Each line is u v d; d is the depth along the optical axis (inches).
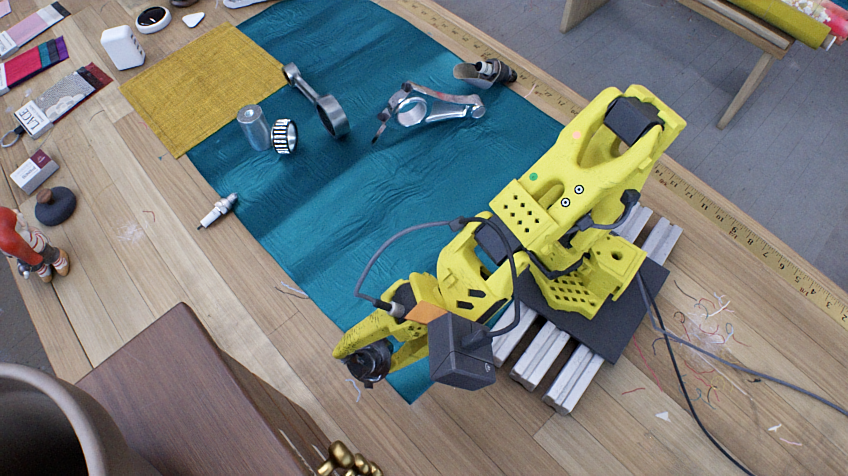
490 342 12.21
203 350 10.32
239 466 9.15
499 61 27.74
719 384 20.22
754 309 21.86
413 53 30.74
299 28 32.34
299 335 21.79
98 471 5.56
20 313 60.97
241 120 25.06
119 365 10.15
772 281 22.54
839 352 20.62
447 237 24.04
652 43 84.67
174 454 9.24
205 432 9.47
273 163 26.59
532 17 88.32
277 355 21.35
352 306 22.41
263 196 25.52
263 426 9.53
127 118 28.77
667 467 18.66
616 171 13.35
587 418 19.76
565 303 20.03
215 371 10.09
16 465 7.44
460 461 19.08
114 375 10.04
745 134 73.91
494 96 28.68
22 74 31.03
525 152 26.60
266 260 23.69
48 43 32.91
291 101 28.89
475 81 27.51
